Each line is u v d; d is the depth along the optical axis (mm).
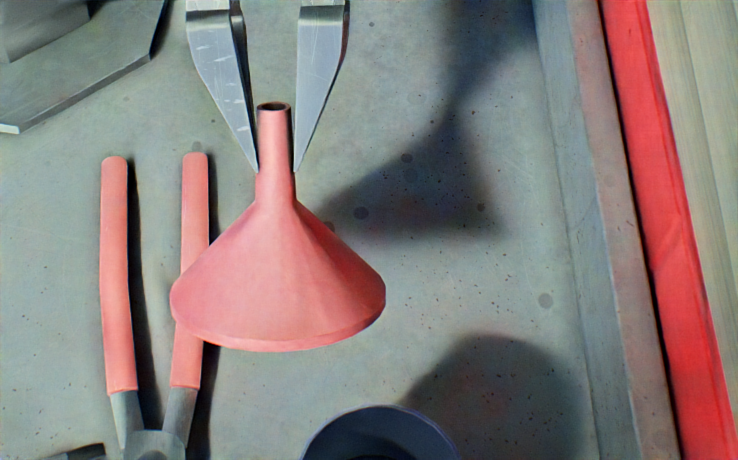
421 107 765
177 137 753
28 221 724
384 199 732
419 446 620
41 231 721
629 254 628
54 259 711
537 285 704
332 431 601
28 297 699
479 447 656
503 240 718
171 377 664
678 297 581
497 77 776
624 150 661
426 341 686
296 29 795
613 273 623
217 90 592
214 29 583
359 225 723
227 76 590
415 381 674
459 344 685
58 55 773
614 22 684
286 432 660
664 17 535
